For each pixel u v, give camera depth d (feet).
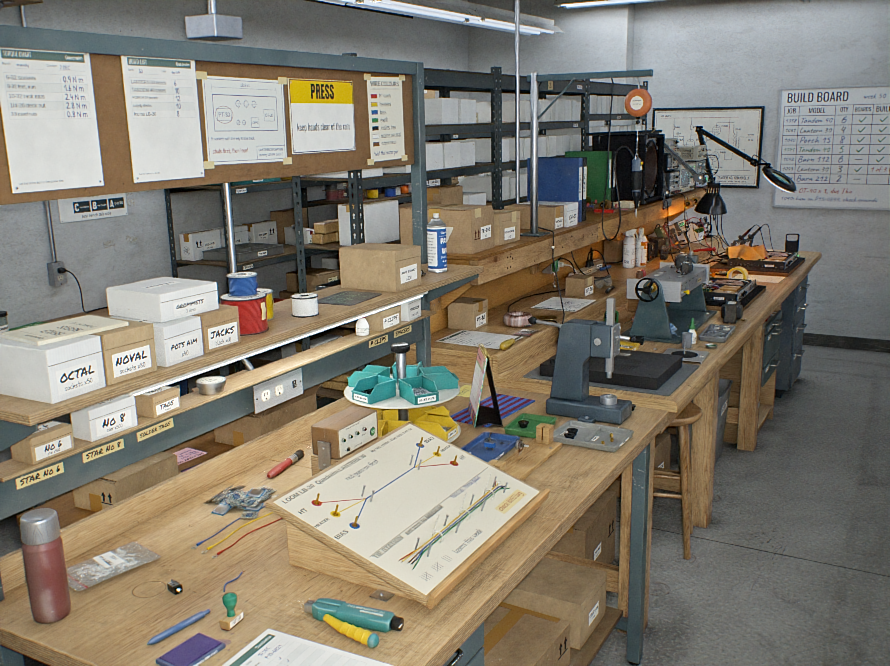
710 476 12.991
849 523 13.204
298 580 5.974
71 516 8.279
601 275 15.697
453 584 5.678
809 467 15.328
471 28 25.461
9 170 5.607
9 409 5.145
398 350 8.230
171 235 16.351
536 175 12.010
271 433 8.155
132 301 6.152
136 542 6.573
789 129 22.477
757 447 16.301
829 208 22.410
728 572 11.864
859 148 21.799
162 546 6.501
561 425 8.690
